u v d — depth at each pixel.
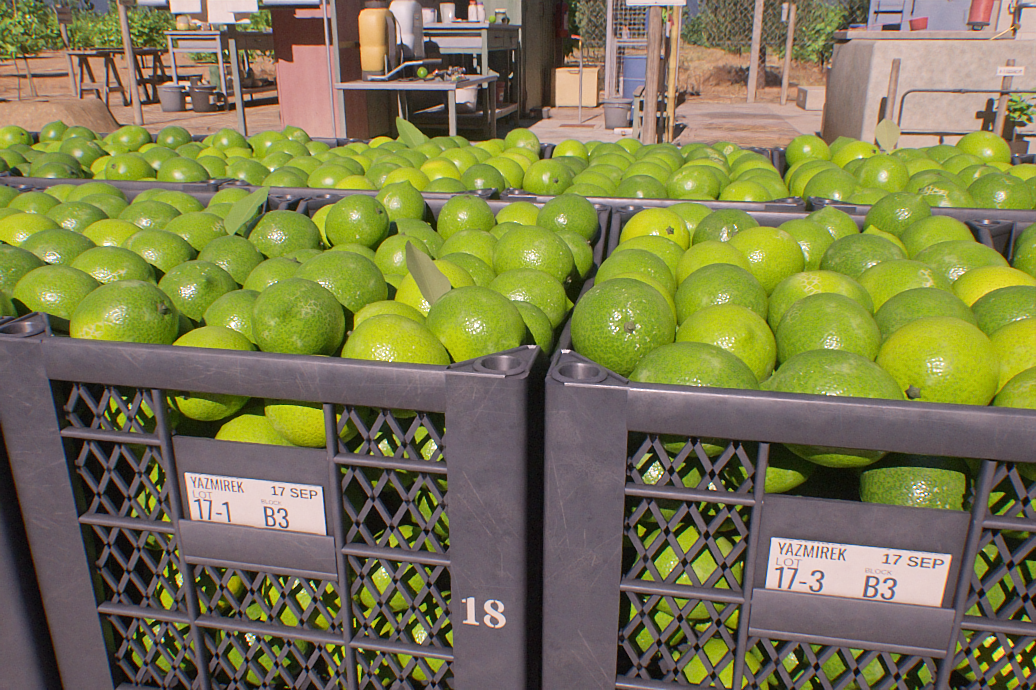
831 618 0.487
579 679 0.535
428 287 0.615
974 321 0.567
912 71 4.704
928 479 0.470
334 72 5.483
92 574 0.595
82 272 0.669
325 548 0.544
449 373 0.484
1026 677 0.488
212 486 0.550
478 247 0.788
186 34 8.953
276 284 0.570
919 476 0.471
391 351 0.506
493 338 0.543
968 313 0.564
